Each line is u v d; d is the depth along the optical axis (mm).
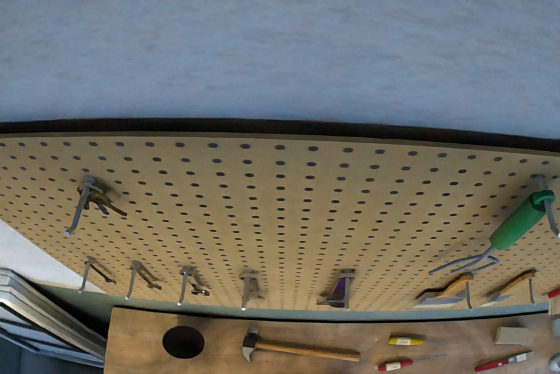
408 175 378
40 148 365
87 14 247
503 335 1125
